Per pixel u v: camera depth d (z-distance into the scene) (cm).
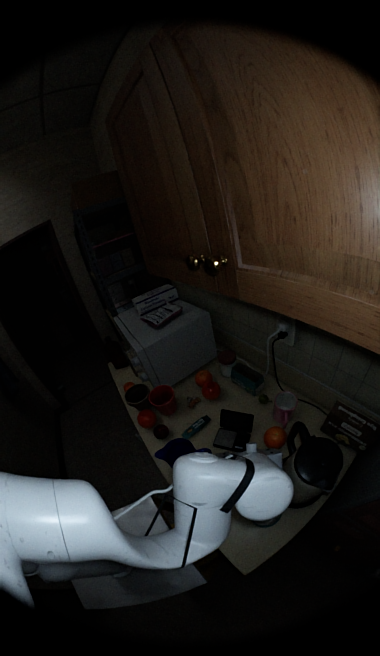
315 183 12.5
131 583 19.2
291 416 56.7
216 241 29.7
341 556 26.4
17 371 151.7
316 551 46.4
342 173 9.6
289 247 19.7
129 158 36.0
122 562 7.5
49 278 316.7
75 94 47.5
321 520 34.5
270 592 30.7
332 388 52.8
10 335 142.3
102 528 8.3
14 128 45.0
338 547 25.0
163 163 28.6
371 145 5.3
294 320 53.1
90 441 163.4
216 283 35.9
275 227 19.7
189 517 15.1
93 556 6.3
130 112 23.7
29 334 323.4
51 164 104.1
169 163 27.9
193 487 16.6
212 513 15.1
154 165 30.6
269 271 24.5
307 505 31.8
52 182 114.6
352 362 42.8
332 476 29.1
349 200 10.7
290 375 68.2
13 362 150.7
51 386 191.7
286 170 14.0
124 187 47.0
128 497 111.8
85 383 245.8
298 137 10.2
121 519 39.1
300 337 57.8
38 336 337.4
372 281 13.0
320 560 38.9
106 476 129.2
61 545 5.4
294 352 63.0
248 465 17.9
